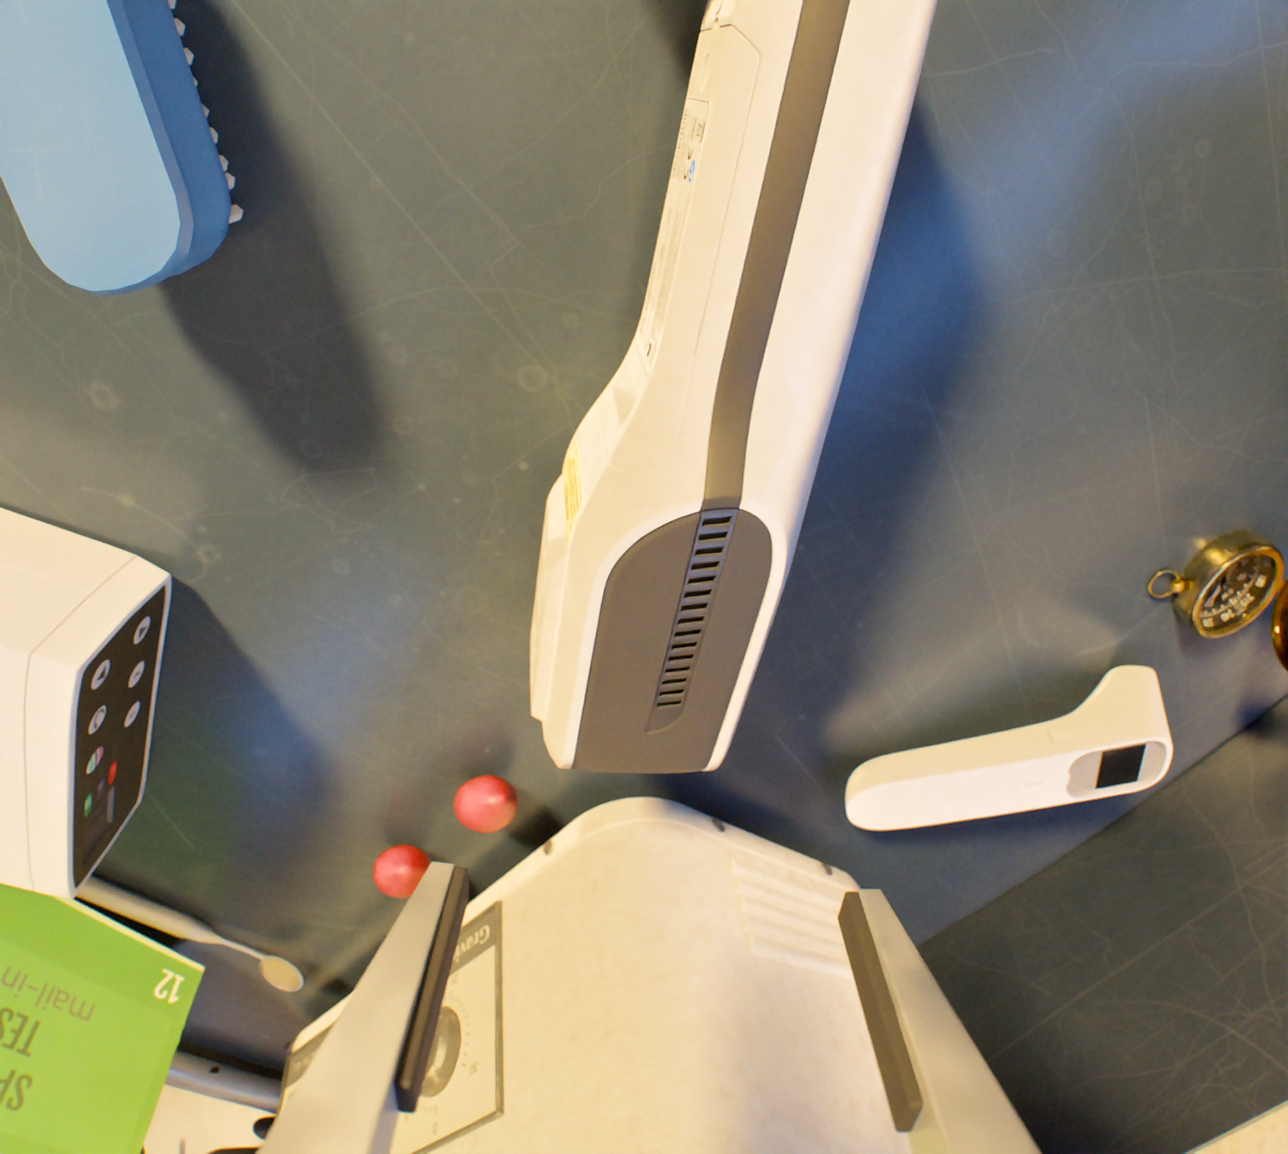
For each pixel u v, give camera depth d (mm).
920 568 268
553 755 205
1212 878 335
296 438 210
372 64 166
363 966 355
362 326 198
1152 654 318
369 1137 59
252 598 235
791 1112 206
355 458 216
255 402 203
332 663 252
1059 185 204
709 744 204
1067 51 185
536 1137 209
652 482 165
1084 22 181
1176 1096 288
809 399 166
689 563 172
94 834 235
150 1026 283
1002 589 280
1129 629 306
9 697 176
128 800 254
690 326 157
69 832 205
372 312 196
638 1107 194
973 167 199
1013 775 288
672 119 183
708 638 184
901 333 221
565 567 183
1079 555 278
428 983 78
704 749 205
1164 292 226
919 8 129
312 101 168
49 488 205
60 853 209
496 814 267
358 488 221
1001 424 243
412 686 262
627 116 181
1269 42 188
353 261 189
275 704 258
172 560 224
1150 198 209
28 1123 225
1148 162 204
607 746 199
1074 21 181
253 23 156
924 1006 80
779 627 272
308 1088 63
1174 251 219
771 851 315
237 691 253
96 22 121
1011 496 258
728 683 193
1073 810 374
